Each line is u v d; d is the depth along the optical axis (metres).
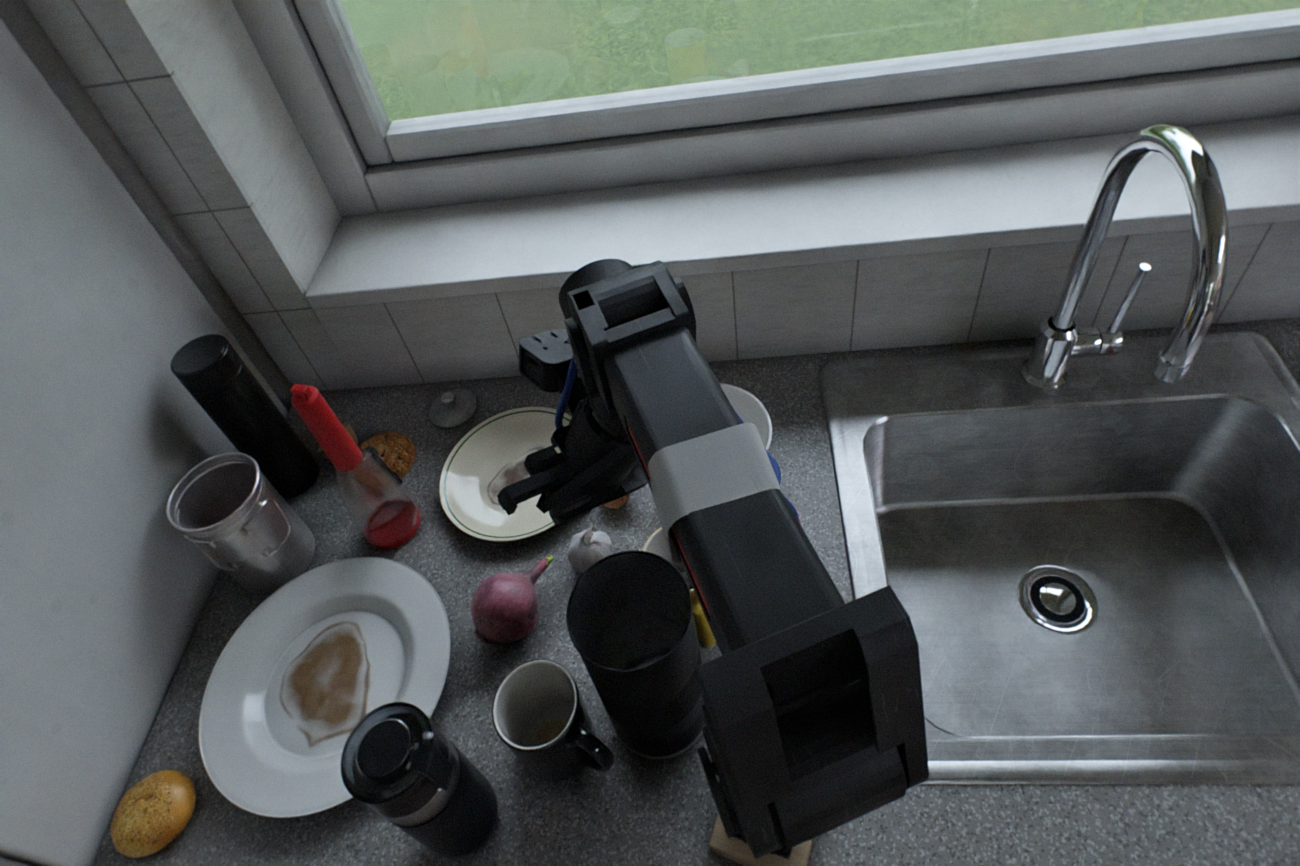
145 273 0.849
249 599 0.901
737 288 0.937
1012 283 0.915
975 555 0.988
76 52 0.749
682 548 0.362
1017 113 0.927
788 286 0.932
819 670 0.318
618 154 0.989
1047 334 0.875
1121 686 0.863
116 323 0.805
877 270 0.909
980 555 0.987
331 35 0.906
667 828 0.682
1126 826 0.633
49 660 0.707
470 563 0.888
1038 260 0.889
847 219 0.909
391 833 0.713
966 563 0.982
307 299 0.973
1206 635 0.884
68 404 0.742
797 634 0.297
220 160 0.832
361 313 0.993
